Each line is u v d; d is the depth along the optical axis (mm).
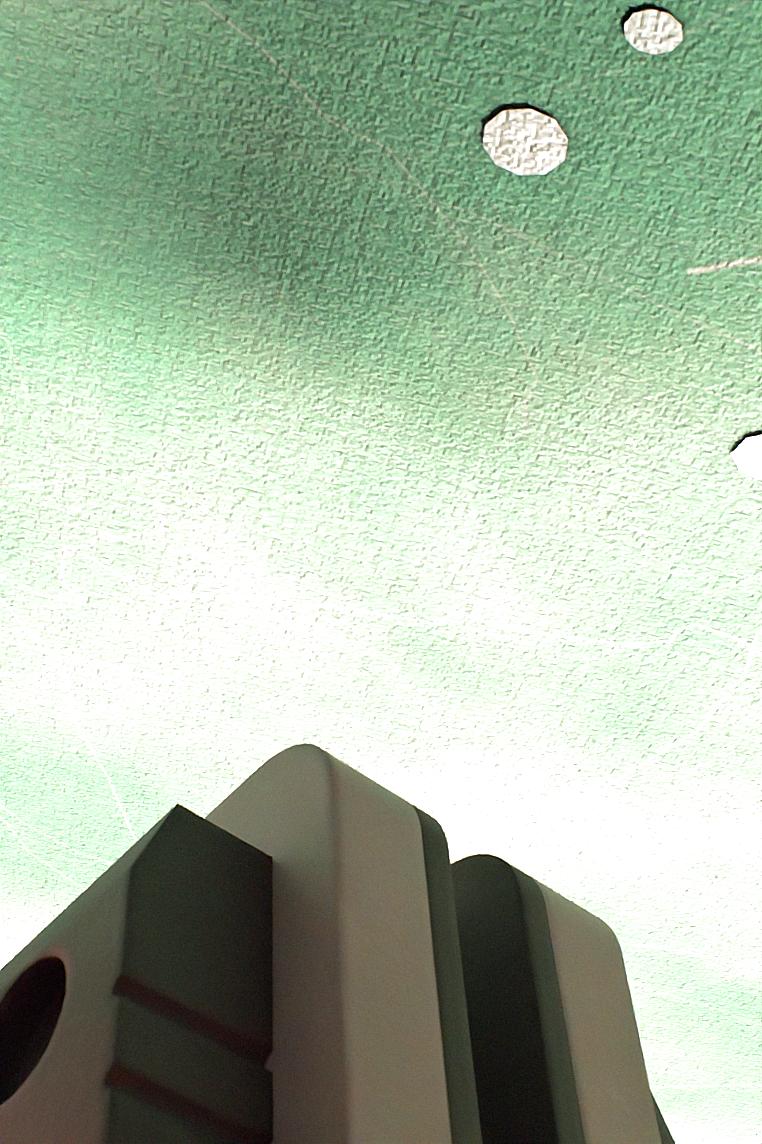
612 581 113
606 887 143
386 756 133
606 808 134
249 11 84
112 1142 55
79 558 120
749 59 82
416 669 124
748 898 141
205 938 66
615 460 105
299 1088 61
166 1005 62
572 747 128
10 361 106
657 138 87
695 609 114
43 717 136
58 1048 62
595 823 136
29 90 90
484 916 78
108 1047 59
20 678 132
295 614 121
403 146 89
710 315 95
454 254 94
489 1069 71
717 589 112
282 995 66
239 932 67
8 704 135
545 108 86
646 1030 163
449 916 71
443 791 135
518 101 86
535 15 82
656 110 85
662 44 82
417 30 84
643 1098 72
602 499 107
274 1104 62
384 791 75
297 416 106
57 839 150
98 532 117
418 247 94
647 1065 168
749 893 141
